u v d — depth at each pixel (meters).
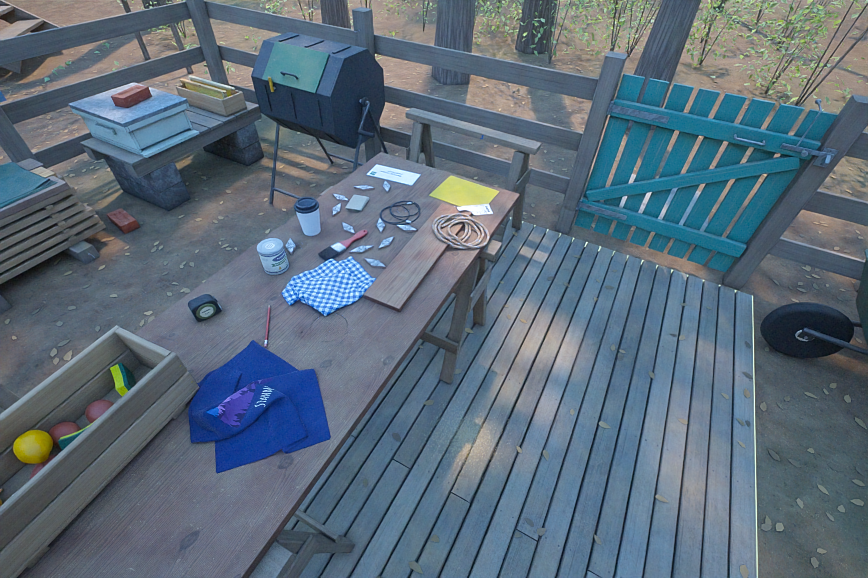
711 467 1.831
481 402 2.017
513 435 1.903
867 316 1.950
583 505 1.702
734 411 2.031
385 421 1.930
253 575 0.887
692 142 2.285
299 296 1.372
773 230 2.331
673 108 2.230
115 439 0.946
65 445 0.944
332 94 2.349
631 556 1.580
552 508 1.690
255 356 1.235
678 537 1.632
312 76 2.375
